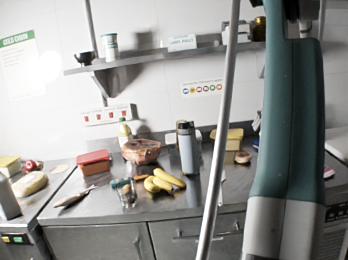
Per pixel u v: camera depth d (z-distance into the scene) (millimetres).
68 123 1540
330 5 1136
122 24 1347
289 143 306
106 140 1547
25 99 1497
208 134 1516
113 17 1335
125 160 1414
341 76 1389
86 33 1365
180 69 1419
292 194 280
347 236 930
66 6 1316
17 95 1486
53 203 1036
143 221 924
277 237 272
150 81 1445
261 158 322
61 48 1394
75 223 928
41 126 1552
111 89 1466
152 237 940
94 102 1494
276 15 371
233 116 1496
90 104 1498
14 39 1373
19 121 1546
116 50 1237
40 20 1341
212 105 1479
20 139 1587
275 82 340
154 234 934
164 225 918
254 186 312
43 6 1315
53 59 1415
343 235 928
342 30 1300
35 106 1510
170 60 1404
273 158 310
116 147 1560
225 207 881
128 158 1235
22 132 1570
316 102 303
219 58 1392
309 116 303
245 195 909
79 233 949
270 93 339
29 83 1460
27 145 1599
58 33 1366
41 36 1372
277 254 267
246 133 1506
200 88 1448
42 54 1406
